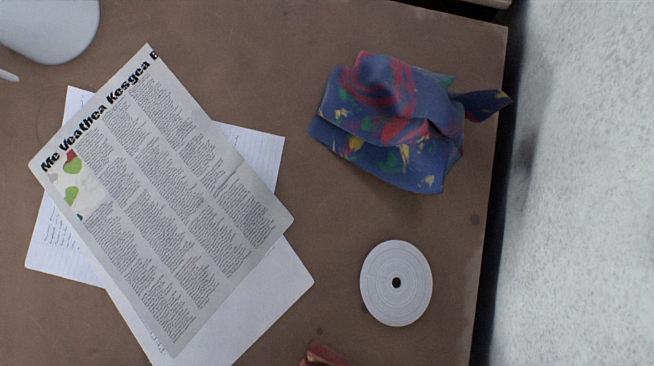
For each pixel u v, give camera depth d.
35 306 0.393
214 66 0.430
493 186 0.455
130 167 0.411
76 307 0.393
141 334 0.388
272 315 0.391
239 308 0.392
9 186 0.411
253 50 0.432
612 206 0.252
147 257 0.398
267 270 0.397
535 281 0.328
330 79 0.400
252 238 0.401
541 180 0.347
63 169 0.411
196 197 0.407
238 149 0.416
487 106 0.389
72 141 0.415
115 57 0.431
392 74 0.367
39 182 0.412
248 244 0.400
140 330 0.389
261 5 0.440
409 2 0.489
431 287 0.388
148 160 0.412
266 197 0.407
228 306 0.392
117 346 0.388
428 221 0.405
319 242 0.402
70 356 0.386
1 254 0.401
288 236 0.403
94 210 0.405
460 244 0.402
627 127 0.251
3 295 0.395
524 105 0.409
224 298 0.393
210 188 0.408
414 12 0.439
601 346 0.240
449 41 0.434
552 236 0.315
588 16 0.317
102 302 0.394
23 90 0.426
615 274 0.239
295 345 0.388
